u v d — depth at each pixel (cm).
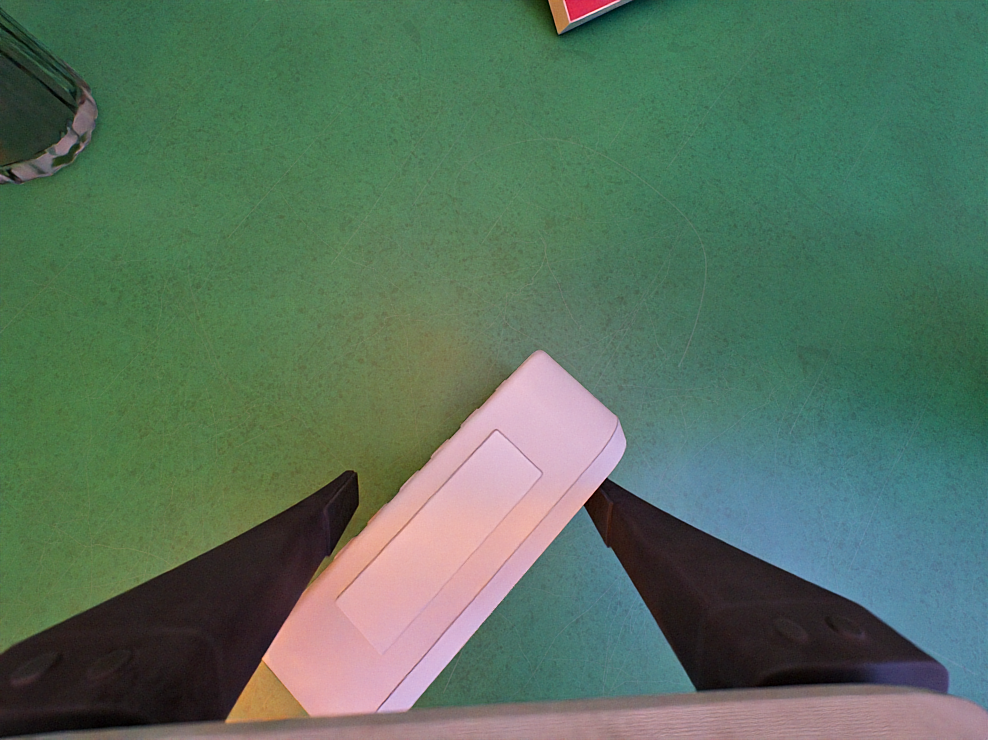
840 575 18.1
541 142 21.1
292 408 18.0
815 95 22.6
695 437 18.8
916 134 22.5
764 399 19.4
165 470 17.3
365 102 20.9
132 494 17.0
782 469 18.8
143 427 17.5
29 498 16.8
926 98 23.0
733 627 6.1
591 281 19.9
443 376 18.7
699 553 8.0
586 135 21.3
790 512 18.5
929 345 20.3
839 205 21.4
